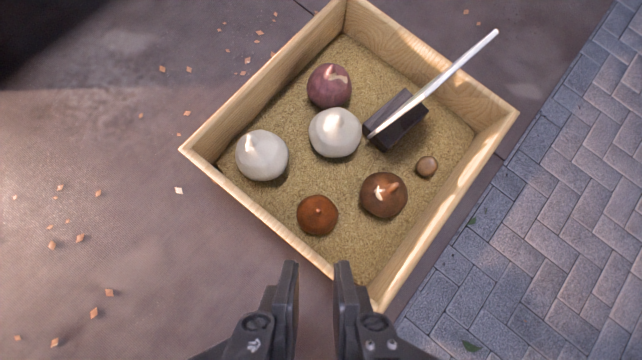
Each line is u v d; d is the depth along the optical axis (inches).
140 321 11.66
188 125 13.69
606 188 48.35
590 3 17.50
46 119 13.21
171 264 12.24
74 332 11.38
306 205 10.57
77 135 13.16
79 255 12.03
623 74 54.11
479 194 14.09
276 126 12.54
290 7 15.67
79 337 11.36
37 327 11.32
